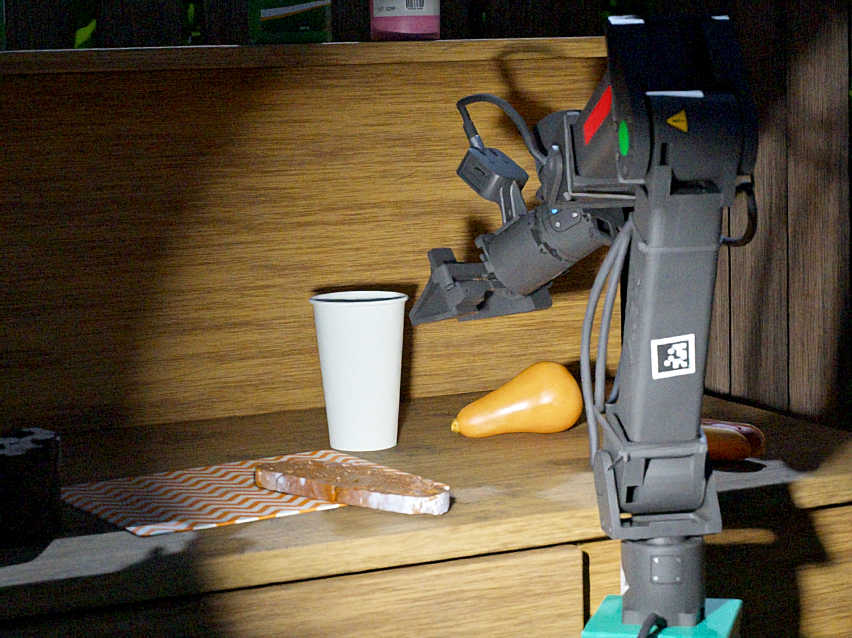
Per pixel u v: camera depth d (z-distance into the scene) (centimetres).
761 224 217.0
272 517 152.9
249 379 197.8
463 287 164.4
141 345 192.9
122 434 189.9
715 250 134.7
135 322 192.4
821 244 207.6
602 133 144.9
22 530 145.7
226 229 195.2
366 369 176.7
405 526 148.6
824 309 208.0
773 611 163.7
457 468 169.4
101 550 143.7
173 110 191.8
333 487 156.0
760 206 216.9
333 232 199.9
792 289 213.1
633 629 141.3
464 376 207.7
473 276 166.6
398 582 147.0
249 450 180.1
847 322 206.6
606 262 141.1
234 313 196.5
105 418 192.1
